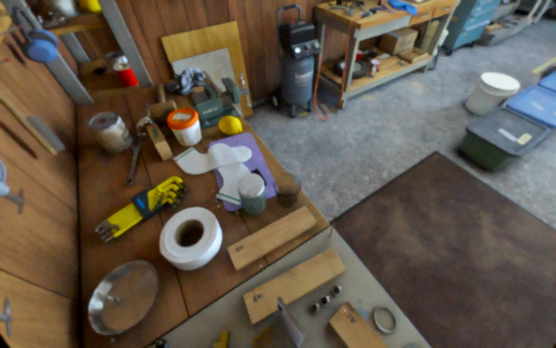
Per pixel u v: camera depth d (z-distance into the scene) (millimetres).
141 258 658
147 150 944
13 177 560
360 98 2770
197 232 708
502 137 1905
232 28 2006
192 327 550
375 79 2614
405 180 1955
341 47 2851
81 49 1534
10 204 516
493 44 3719
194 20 1831
